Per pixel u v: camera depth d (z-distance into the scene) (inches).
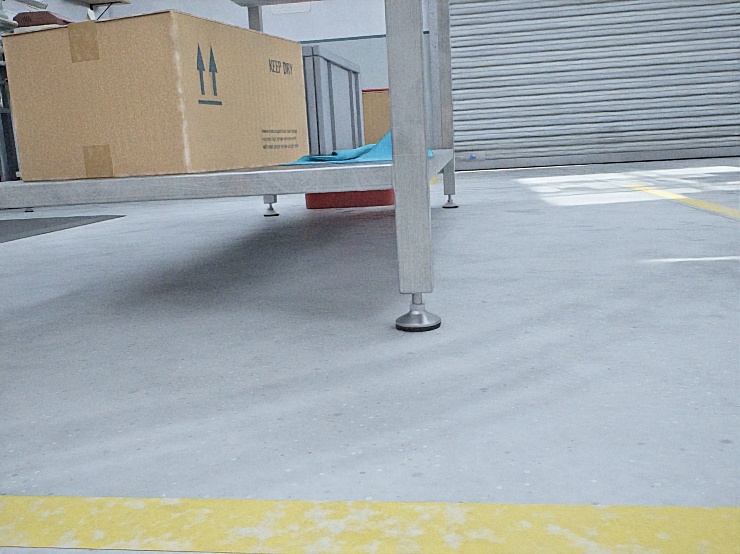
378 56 207.60
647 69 195.63
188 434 22.42
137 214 116.66
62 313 41.92
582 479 17.98
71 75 36.49
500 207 91.87
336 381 26.71
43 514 17.77
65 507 18.06
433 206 99.13
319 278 48.45
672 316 33.19
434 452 20.06
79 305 44.00
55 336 36.36
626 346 28.95
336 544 15.64
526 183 137.86
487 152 205.80
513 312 35.75
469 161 206.59
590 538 15.30
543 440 20.43
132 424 23.55
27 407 25.83
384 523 16.40
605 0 194.01
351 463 19.67
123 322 38.63
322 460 19.97
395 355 29.58
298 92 46.24
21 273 58.81
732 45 191.57
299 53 46.30
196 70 35.69
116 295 46.60
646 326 31.75
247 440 21.68
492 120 204.06
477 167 206.75
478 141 205.79
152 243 74.63
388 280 46.26
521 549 15.04
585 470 18.45
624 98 198.04
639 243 55.49
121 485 19.15
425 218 32.32
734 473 17.83
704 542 14.90
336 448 20.72
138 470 20.02
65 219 108.70
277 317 37.68
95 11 207.59
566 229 66.37
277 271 52.33
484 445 20.33
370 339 32.28
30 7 176.44
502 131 204.10
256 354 30.94
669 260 47.50
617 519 15.99
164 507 17.76
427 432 21.48
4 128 162.14
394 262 53.29
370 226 78.61
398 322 33.61
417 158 31.87
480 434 21.11
